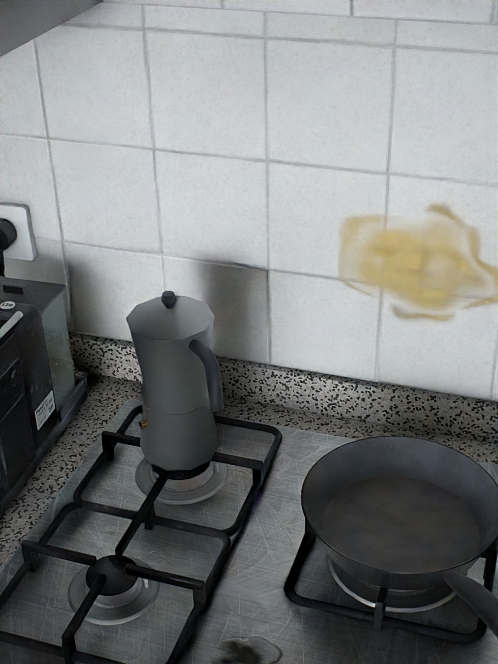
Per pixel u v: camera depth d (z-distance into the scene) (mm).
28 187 1313
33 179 1304
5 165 1306
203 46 1131
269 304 1288
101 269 1346
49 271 1377
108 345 1399
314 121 1136
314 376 1315
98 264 1343
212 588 1066
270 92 1134
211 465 1244
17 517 1178
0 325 1157
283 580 1074
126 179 1258
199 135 1192
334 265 1227
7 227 1335
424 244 1172
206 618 1030
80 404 1353
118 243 1314
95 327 1404
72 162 1270
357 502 1112
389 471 1148
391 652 987
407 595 1052
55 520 1139
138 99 1193
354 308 1250
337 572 1078
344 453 1130
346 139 1135
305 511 1039
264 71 1123
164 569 1092
